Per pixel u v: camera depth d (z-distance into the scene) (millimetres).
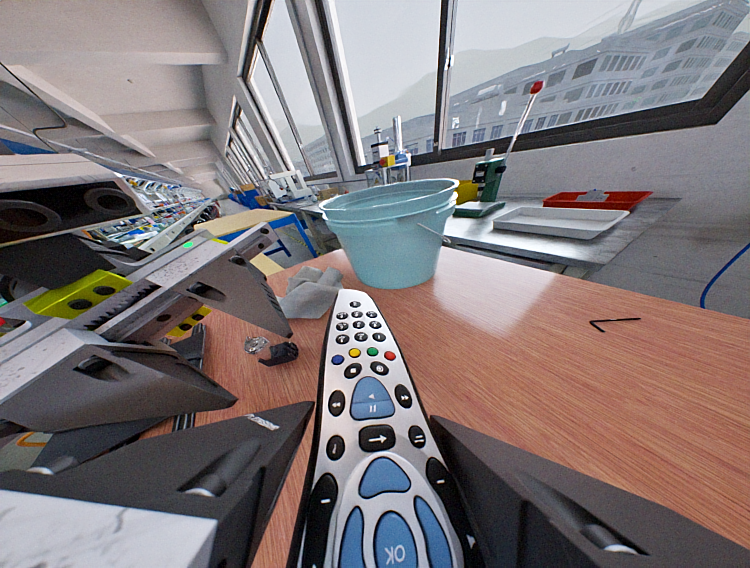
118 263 94
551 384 255
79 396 67
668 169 653
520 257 592
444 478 56
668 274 798
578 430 213
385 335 101
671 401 219
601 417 219
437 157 1302
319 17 1323
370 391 75
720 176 594
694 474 175
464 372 289
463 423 237
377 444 61
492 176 778
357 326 105
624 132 709
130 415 68
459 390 269
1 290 93
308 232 3070
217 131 6137
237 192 10230
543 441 211
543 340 309
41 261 74
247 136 4282
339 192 2507
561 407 233
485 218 825
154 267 99
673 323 295
